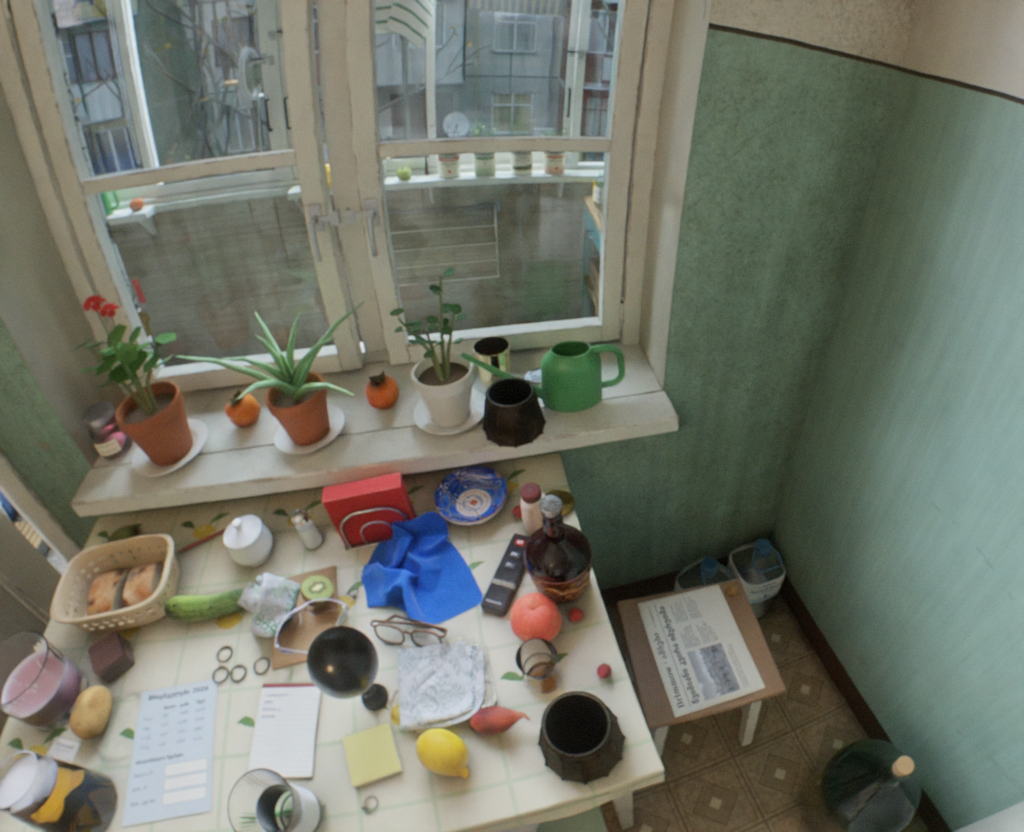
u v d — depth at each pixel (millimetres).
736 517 1583
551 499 718
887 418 1151
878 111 999
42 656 332
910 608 1133
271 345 727
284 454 751
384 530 792
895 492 1150
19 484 457
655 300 1134
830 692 1439
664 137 983
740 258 1057
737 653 1083
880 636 1244
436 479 950
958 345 946
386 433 867
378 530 785
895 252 1065
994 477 896
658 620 1116
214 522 692
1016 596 860
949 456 994
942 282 962
